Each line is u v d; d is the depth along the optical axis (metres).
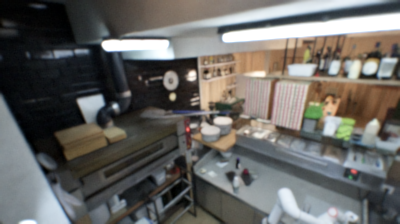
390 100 5.798
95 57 2.234
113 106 2.187
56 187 0.908
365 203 1.929
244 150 2.912
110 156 1.657
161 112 2.648
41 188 0.889
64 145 1.450
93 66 2.240
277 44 3.899
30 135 1.931
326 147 2.108
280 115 2.075
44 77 1.908
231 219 2.496
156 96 3.084
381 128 1.712
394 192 1.828
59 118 2.094
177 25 0.964
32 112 1.900
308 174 2.330
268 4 0.633
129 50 2.312
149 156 2.036
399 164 1.808
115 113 2.236
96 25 1.572
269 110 2.318
